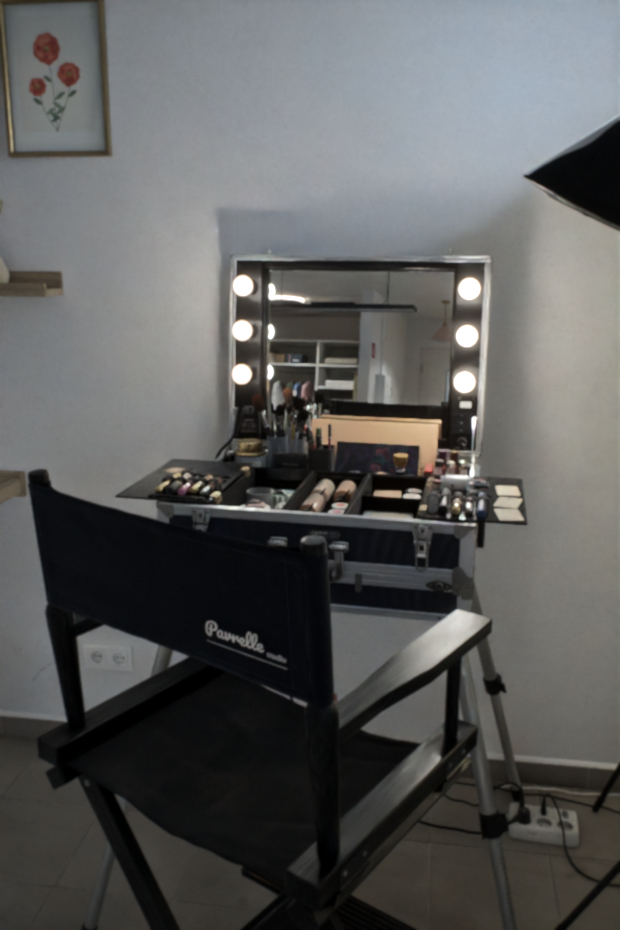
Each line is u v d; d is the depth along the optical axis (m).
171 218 2.234
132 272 2.284
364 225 2.166
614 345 2.147
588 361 2.166
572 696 2.392
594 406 2.191
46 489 1.211
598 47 1.991
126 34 2.140
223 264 2.243
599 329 2.143
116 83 2.172
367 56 2.069
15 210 2.291
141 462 2.413
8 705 2.678
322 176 2.153
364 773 1.345
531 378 2.197
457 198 2.118
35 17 2.154
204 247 2.240
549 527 2.285
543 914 1.980
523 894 2.041
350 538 1.660
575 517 2.268
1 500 2.351
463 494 1.780
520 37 2.010
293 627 0.992
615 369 2.161
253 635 1.033
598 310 2.132
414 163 2.113
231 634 1.058
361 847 1.109
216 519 1.710
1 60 2.179
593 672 2.365
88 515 1.167
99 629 2.564
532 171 1.399
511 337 2.180
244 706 1.546
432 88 2.065
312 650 0.985
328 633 0.982
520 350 2.184
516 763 2.456
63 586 1.255
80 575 1.223
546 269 2.127
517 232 2.116
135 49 2.145
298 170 2.158
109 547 1.158
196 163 2.191
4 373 2.409
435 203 2.128
